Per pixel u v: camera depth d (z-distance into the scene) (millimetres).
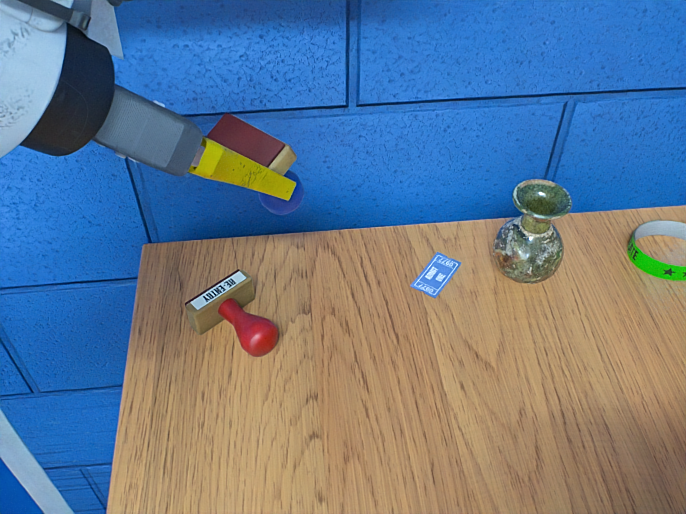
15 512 1142
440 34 560
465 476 480
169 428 505
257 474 481
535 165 675
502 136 644
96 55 295
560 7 553
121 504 465
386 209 697
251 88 579
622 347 557
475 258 626
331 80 581
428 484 475
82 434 952
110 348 817
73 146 304
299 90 585
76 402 893
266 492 471
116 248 698
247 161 369
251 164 375
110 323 783
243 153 419
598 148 667
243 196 665
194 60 554
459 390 529
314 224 702
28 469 1009
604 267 618
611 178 698
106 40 306
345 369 542
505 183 688
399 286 602
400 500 467
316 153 636
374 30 551
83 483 1057
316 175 655
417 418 512
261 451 493
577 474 480
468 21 554
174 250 633
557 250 576
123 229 680
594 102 626
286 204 464
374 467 484
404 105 607
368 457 490
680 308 585
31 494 1074
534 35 569
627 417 512
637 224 658
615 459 488
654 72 608
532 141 652
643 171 696
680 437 500
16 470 1012
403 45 564
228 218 684
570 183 697
